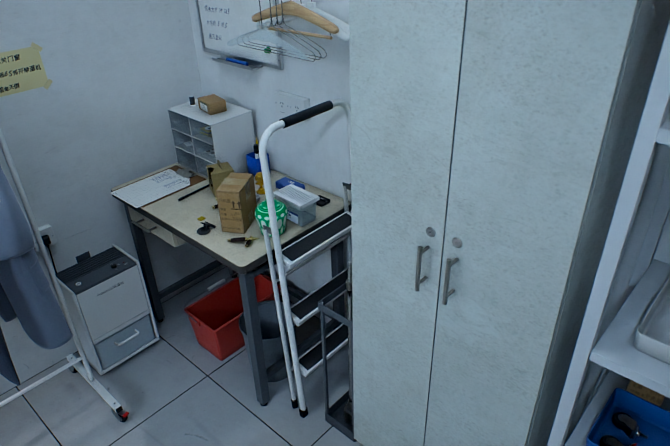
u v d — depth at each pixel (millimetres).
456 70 1099
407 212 1357
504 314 1277
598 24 887
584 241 1117
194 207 2155
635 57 931
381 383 1749
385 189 1376
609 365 1137
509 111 1057
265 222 1901
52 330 1811
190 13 2386
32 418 2225
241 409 2231
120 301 2299
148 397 2300
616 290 1544
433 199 1281
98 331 2267
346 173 2119
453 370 1483
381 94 1258
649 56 1000
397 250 1439
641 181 941
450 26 1069
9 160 1729
